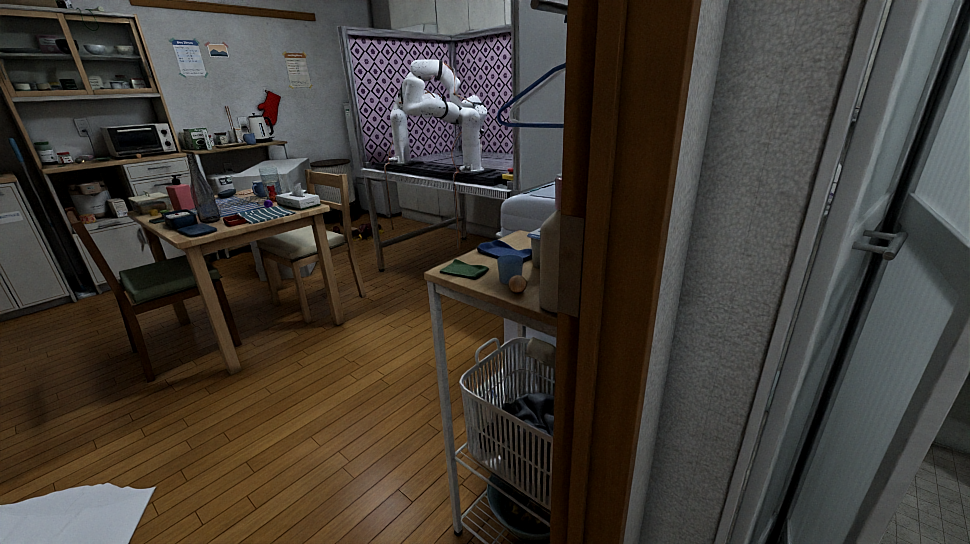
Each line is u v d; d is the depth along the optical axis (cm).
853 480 67.5
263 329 241.5
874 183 57.7
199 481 146.3
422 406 176.2
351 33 252.1
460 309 252.9
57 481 149.0
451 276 87.8
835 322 74.6
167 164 307.9
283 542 124.8
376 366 203.6
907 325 60.2
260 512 134.2
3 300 259.9
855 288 77.8
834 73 41.1
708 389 60.8
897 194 72.3
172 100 334.4
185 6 326.2
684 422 65.3
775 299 51.2
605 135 41.9
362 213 469.5
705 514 68.4
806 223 46.3
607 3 37.8
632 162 42.2
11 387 201.3
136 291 188.5
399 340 224.2
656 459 71.2
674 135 38.8
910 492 130.0
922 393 49.7
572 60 42.7
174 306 244.7
